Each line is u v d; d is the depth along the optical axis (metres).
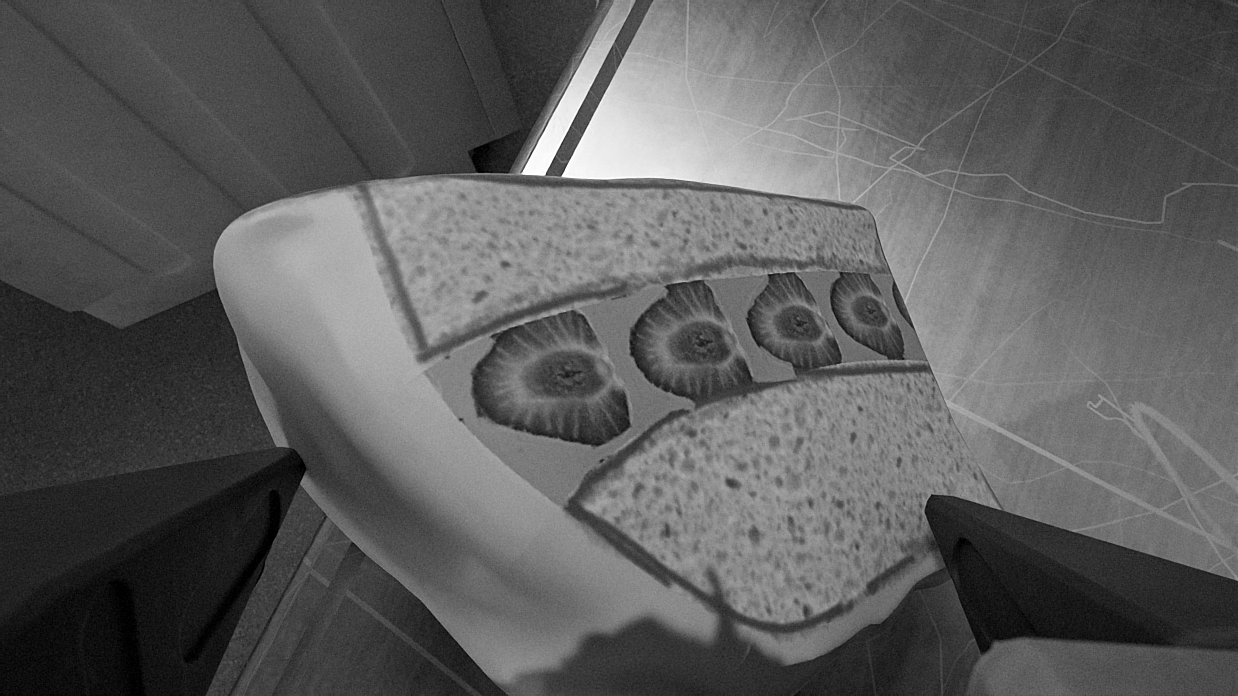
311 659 0.139
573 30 1.200
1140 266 0.147
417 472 0.081
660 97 0.164
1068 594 0.082
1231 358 0.141
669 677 0.085
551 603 0.084
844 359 0.122
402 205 0.090
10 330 1.130
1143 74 0.158
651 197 0.109
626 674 0.086
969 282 0.149
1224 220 0.148
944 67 0.161
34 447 1.080
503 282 0.091
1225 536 0.134
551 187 0.102
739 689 0.086
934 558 0.117
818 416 0.111
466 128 1.034
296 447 0.108
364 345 0.084
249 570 0.096
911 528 0.116
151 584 0.071
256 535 0.097
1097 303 0.146
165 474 0.092
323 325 0.085
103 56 0.732
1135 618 0.072
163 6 0.708
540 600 0.084
